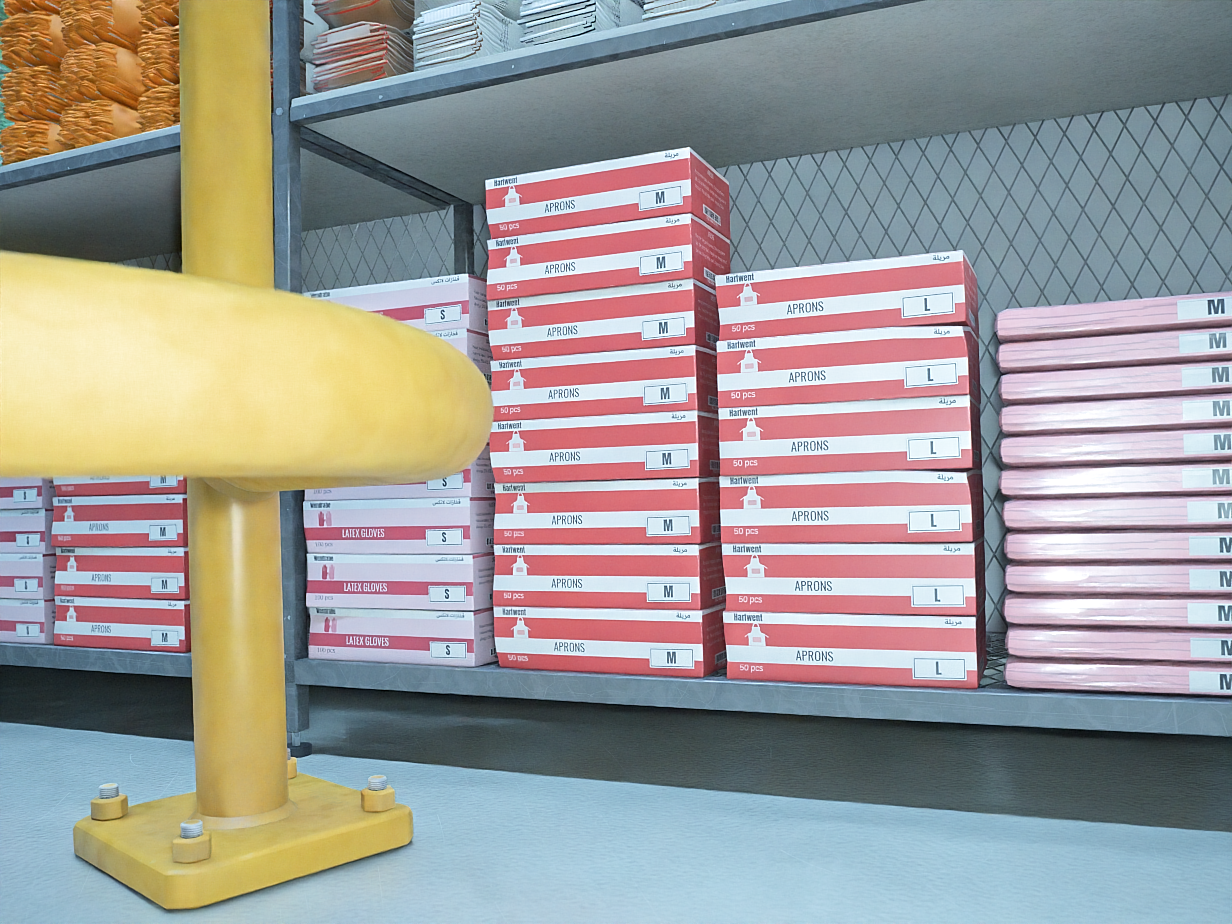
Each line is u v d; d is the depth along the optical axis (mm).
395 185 1601
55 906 817
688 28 1111
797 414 1071
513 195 1208
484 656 1234
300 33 1425
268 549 940
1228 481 918
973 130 1419
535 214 1197
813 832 964
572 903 809
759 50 1149
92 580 1457
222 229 926
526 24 1207
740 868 876
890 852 904
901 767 1184
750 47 1140
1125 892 795
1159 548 940
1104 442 958
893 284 1037
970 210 1443
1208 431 925
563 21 1191
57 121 1604
